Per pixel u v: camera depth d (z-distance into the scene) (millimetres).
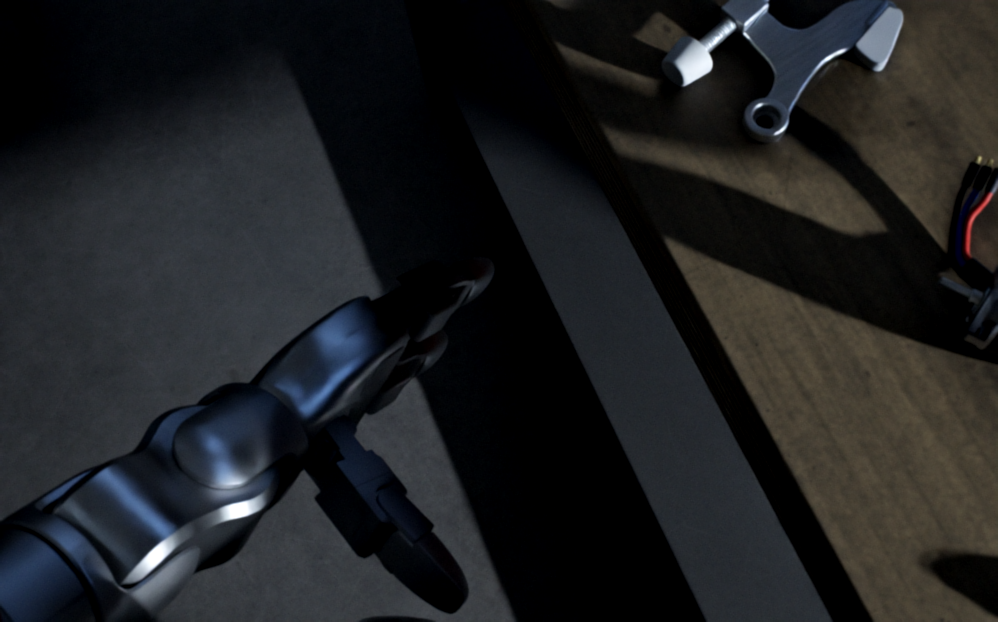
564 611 1231
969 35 470
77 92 1602
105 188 1527
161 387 1392
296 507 1310
